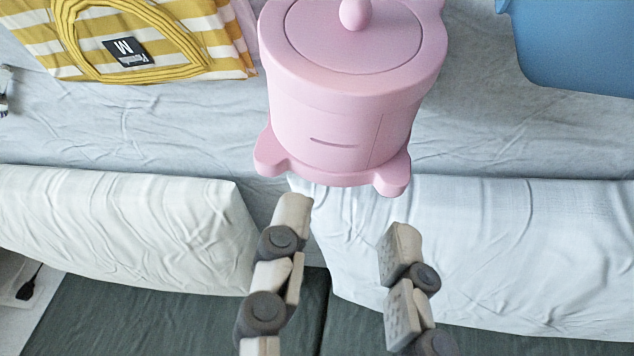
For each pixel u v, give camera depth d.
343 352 0.772
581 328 0.480
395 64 0.206
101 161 0.553
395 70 0.203
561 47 0.229
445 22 0.273
